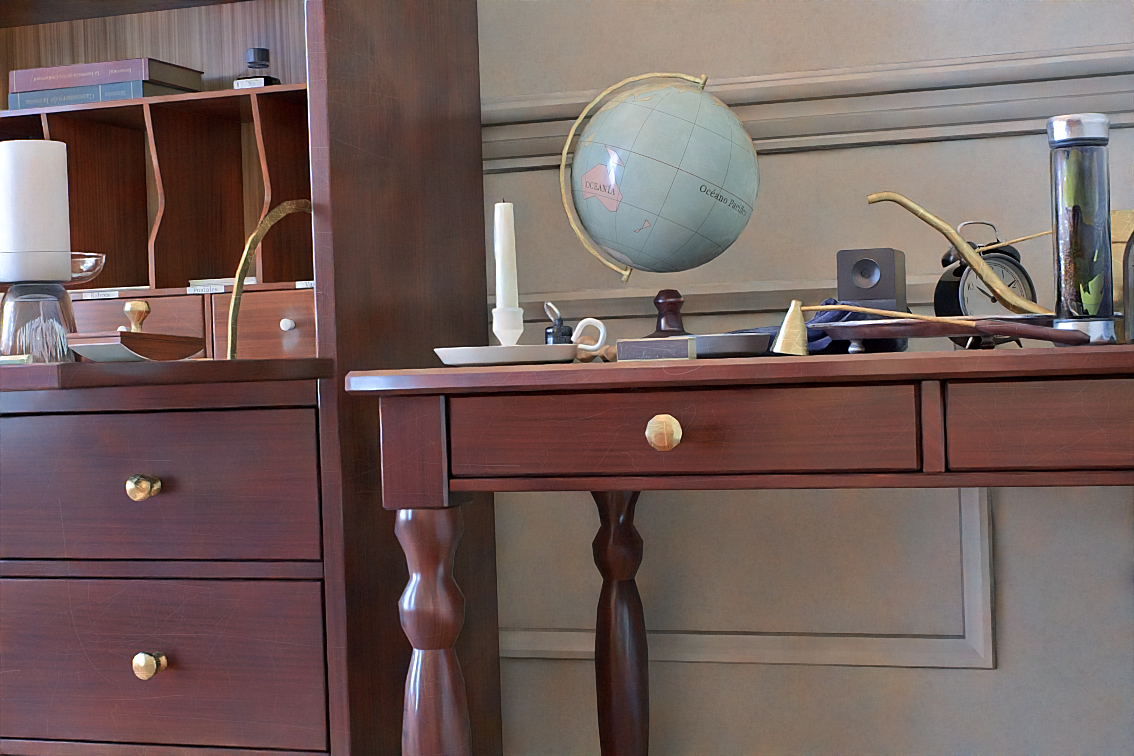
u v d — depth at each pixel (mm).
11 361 1685
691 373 1594
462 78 2298
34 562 2098
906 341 2000
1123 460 1502
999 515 2197
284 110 2263
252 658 2004
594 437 1655
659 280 2333
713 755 2322
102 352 1847
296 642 1985
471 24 2329
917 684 2234
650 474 1673
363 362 2023
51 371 1517
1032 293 2036
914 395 1559
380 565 2048
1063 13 2161
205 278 2359
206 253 2363
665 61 2325
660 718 2345
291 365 1877
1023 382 1528
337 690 1972
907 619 2237
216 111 2335
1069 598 2172
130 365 1610
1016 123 2170
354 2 2027
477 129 2338
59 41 2546
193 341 1905
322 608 1976
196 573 2028
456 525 1726
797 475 1595
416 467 1711
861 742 2259
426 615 1715
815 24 2260
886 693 2247
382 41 2090
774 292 2269
